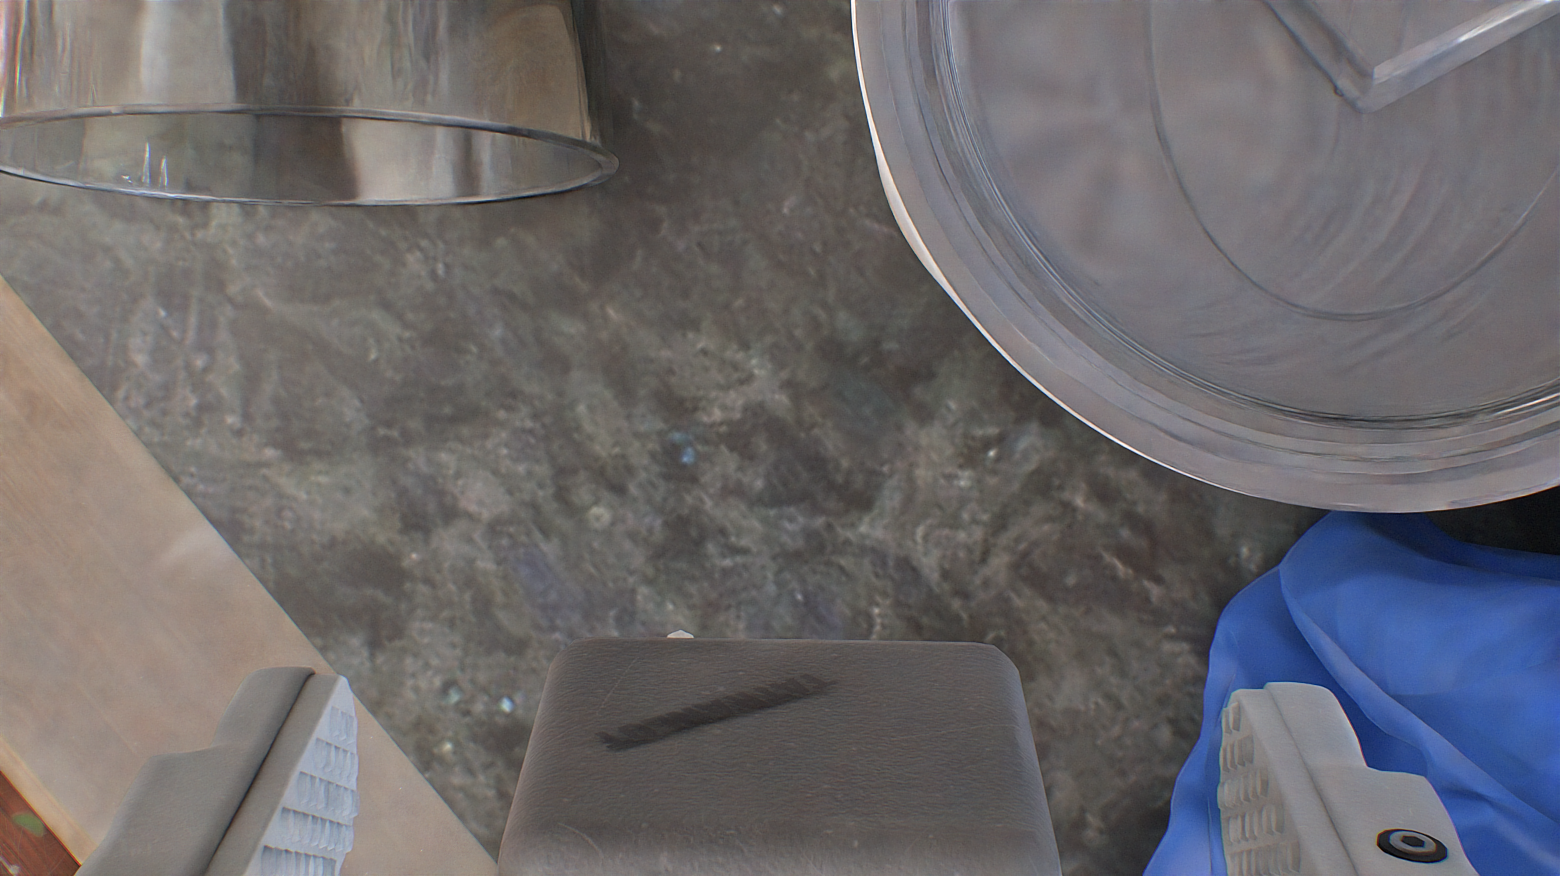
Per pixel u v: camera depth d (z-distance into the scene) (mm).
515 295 404
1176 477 404
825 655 173
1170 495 405
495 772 409
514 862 145
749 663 171
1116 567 405
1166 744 407
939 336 403
